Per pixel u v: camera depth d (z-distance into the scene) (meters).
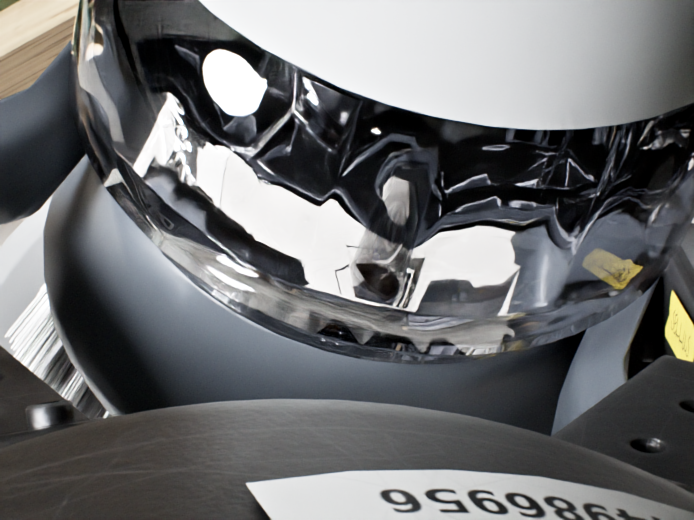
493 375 0.203
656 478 0.090
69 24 0.346
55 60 0.206
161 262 0.200
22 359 0.237
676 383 0.150
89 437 0.087
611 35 0.163
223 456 0.083
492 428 0.088
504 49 0.162
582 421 0.142
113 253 0.208
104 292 0.209
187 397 0.204
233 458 0.083
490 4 0.159
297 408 0.088
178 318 0.202
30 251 0.278
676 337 0.193
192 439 0.085
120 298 0.208
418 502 0.079
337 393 0.199
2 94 0.357
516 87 0.164
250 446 0.084
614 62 0.165
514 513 0.080
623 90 0.168
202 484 0.081
